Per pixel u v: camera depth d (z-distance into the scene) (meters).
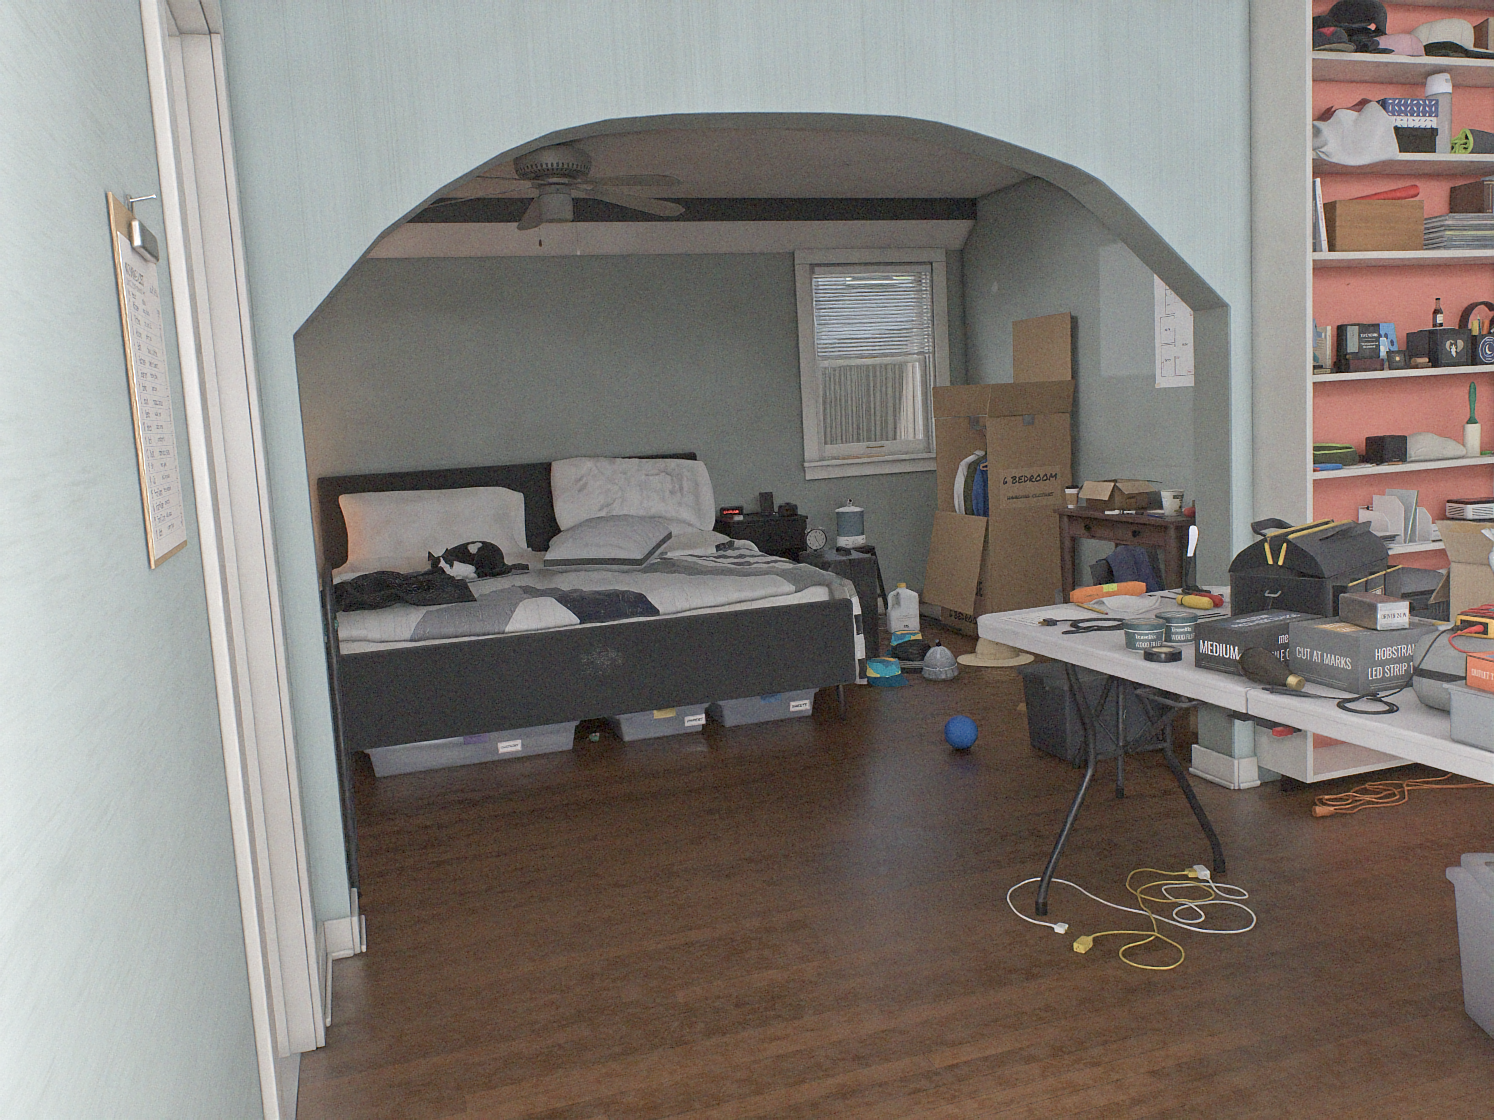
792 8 3.079
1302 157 3.382
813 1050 2.375
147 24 1.318
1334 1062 2.230
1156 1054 2.291
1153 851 3.293
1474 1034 2.296
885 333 7.090
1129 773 3.972
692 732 4.797
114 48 1.114
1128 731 4.199
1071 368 6.261
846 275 7.114
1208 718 3.865
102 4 1.070
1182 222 3.516
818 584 4.780
